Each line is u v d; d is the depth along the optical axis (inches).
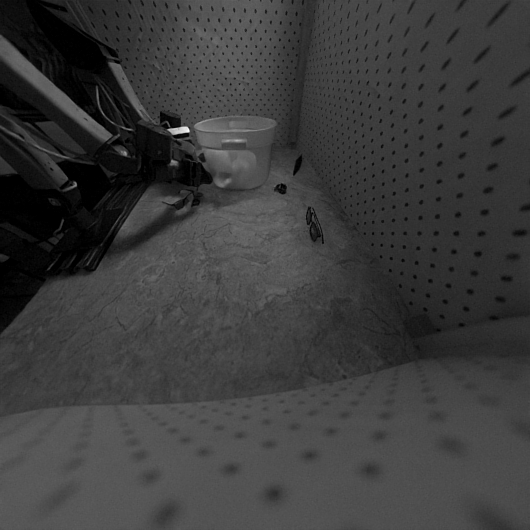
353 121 16.06
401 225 12.52
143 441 3.96
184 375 9.72
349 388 7.40
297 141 34.27
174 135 18.55
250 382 9.60
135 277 14.22
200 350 10.69
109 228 16.48
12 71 7.19
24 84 7.46
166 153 13.05
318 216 19.85
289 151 34.84
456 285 8.70
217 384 9.49
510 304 6.38
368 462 2.29
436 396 3.98
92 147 10.44
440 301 9.77
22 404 8.16
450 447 2.22
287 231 18.06
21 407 8.09
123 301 12.73
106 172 42.13
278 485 2.15
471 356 6.90
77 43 12.50
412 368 8.09
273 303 12.87
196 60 22.64
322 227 18.57
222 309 12.53
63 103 8.55
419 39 8.56
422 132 9.40
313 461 2.60
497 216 6.55
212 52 22.10
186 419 5.89
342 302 12.91
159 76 23.51
